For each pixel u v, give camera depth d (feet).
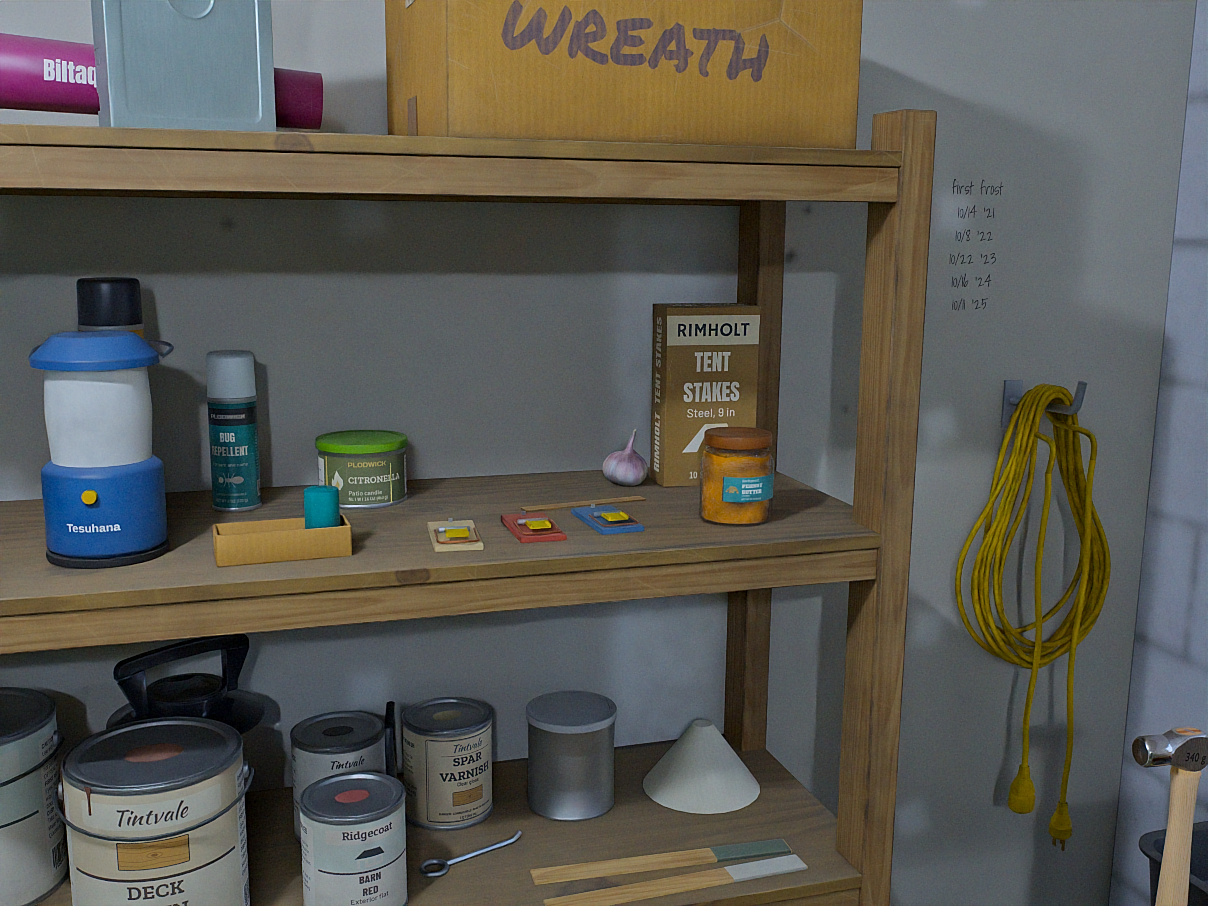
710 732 4.985
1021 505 5.499
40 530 4.096
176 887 3.750
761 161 3.782
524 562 3.795
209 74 3.529
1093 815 6.390
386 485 4.467
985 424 5.744
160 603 3.489
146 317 4.558
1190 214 5.760
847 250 5.364
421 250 4.814
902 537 4.185
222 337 4.652
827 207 5.298
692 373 4.801
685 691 5.532
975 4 5.328
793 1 3.850
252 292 4.654
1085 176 5.656
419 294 4.843
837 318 5.411
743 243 5.143
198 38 3.495
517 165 3.570
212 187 3.333
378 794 4.127
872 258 4.125
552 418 5.104
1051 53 5.484
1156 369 5.979
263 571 3.647
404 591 3.707
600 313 5.081
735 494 4.196
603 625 5.350
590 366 5.111
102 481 3.615
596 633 5.347
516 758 5.344
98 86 3.464
